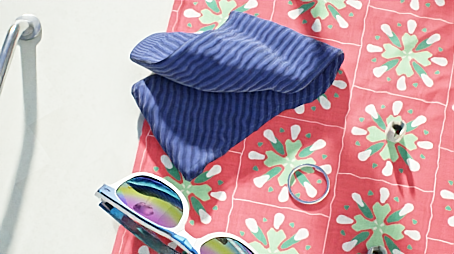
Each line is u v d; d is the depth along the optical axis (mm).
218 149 749
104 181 751
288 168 754
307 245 733
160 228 695
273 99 770
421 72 785
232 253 709
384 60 788
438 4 808
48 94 775
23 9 801
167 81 770
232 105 766
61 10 802
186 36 768
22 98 773
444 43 795
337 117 770
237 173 752
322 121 769
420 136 766
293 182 750
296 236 735
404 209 745
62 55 787
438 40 796
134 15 802
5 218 739
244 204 743
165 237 733
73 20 799
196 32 793
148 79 765
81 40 792
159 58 755
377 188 750
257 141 761
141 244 730
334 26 798
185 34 771
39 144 760
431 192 750
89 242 734
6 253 729
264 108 767
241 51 755
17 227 736
